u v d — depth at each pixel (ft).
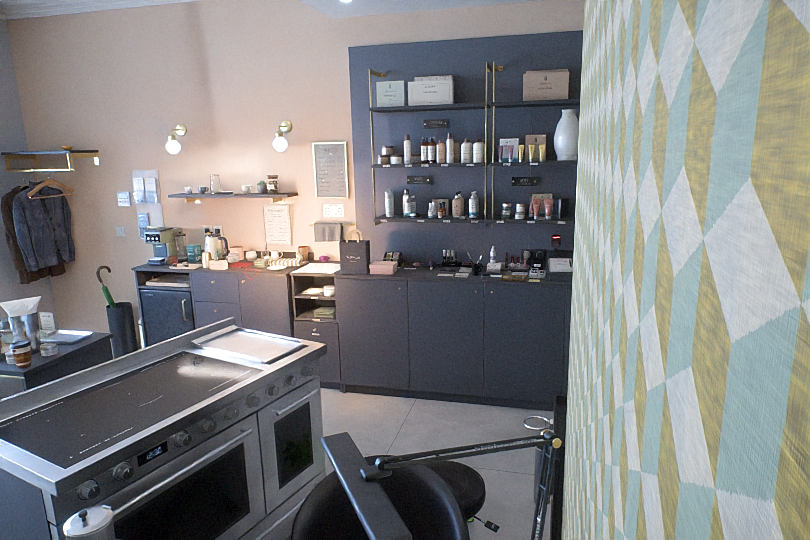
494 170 12.797
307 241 14.457
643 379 1.219
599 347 2.286
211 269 13.647
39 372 8.678
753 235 0.585
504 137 12.580
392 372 12.927
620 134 1.809
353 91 13.216
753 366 0.572
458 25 12.362
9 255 15.596
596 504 2.182
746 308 0.598
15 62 15.497
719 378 0.683
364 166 13.556
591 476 2.453
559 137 11.622
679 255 0.918
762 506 0.536
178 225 15.334
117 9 14.359
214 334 8.584
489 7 12.120
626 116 1.671
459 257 13.461
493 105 11.611
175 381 7.083
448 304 12.213
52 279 16.880
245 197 13.953
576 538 3.348
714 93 0.747
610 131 2.141
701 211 0.792
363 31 12.912
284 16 13.302
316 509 5.749
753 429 0.566
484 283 11.897
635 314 1.364
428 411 12.445
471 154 12.490
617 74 1.963
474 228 13.212
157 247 14.543
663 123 1.094
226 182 14.670
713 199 0.735
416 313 12.450
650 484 1.098
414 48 12.645
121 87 14.832
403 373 12.861
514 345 12.040
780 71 0.529
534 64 12.085
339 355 13.259
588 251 3.167
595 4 3.308
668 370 0.971
